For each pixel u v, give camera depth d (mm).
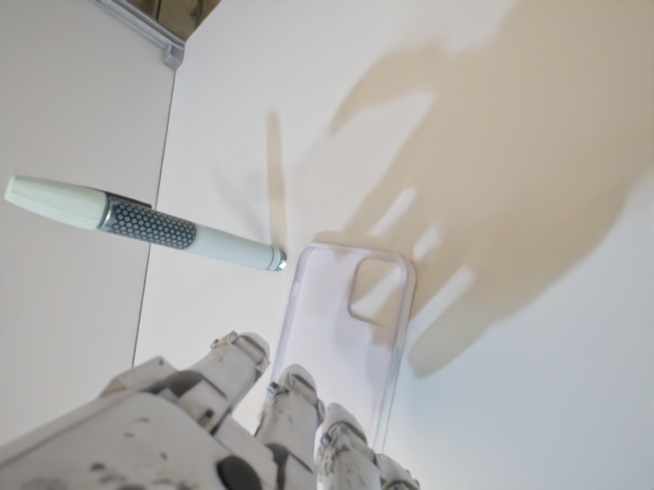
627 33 132
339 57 242
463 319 147
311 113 248
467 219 156
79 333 314
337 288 191
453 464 137
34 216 308
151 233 164
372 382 165
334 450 87
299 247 224
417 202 175
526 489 120
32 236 304
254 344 106
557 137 140
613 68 132
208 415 54
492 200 151
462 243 155
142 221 160
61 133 340
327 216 214
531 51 155
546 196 137
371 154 202
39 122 328
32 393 280
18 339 281
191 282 304
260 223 258
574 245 127
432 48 191
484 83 166
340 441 88
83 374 309
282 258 225
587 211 127
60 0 369
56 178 328
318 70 255
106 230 153
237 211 282
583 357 118
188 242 177
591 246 124
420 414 149
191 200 342
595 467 110
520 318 133
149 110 419
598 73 135
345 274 190
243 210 277
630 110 126
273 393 96
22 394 276
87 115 363
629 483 104
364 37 230
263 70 308
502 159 152
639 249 115
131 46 421
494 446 129
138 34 432
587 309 121
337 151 222
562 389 120
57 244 317
